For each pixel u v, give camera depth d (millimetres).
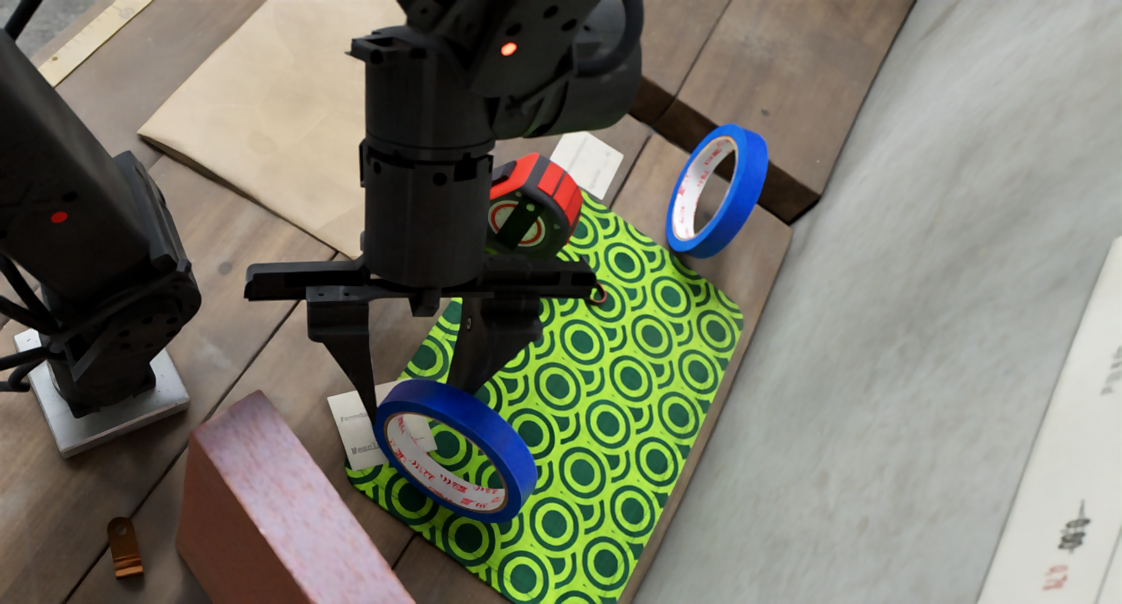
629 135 543
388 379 488
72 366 395
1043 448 221
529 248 483
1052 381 234
